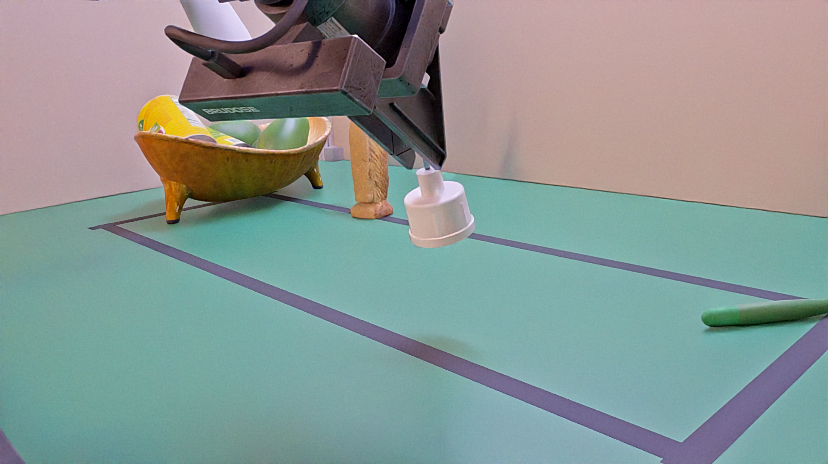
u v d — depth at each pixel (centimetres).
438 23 39.6
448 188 48.9
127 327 56.0
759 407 38.6
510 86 104.4
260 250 76.4
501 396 41.5
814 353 44.7
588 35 93.0
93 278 69.7
